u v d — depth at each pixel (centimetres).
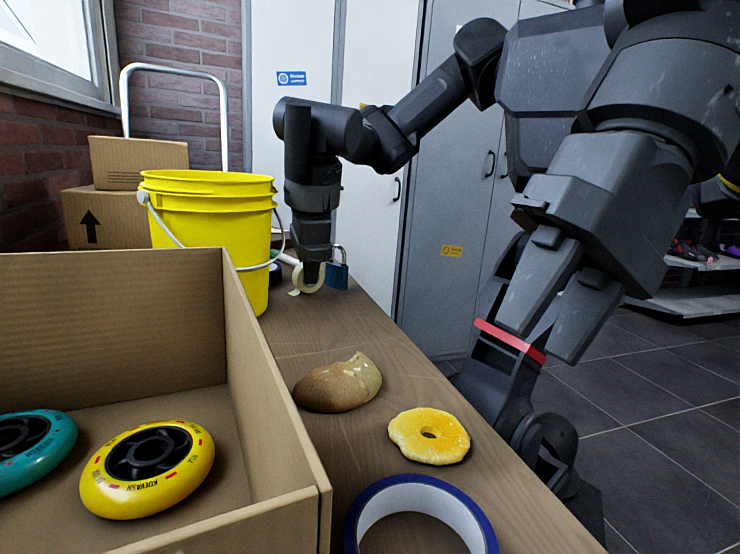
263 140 146.8
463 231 190.9
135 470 26.0
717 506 129.4
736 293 338.3
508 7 166.5
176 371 37.2
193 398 37.1
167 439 28.5
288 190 58.3
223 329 38.2
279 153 150.2
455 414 38.7
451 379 74.6
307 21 140.6
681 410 182.2
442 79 77.4
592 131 23.8
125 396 35.7
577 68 58.6
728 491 136.2
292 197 58.2
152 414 34.5
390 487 26.4
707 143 20.6
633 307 322.5
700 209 42.5
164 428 29.9
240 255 51.0
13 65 87.3
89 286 32.0
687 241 285.9
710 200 39.9
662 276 23.8
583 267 25.5
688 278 342.6
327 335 53.3
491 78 77.3
